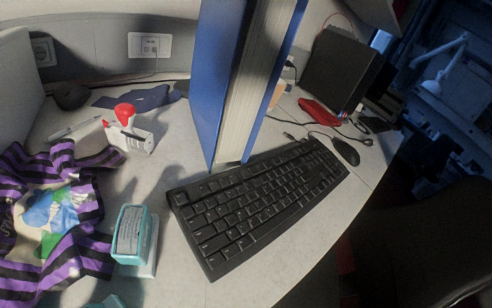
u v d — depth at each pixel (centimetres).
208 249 20.0
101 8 32.7
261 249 22.8
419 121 245.5
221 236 21.7
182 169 30.5
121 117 24.0
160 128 36.8
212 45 24.6
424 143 247.5
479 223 19.0
